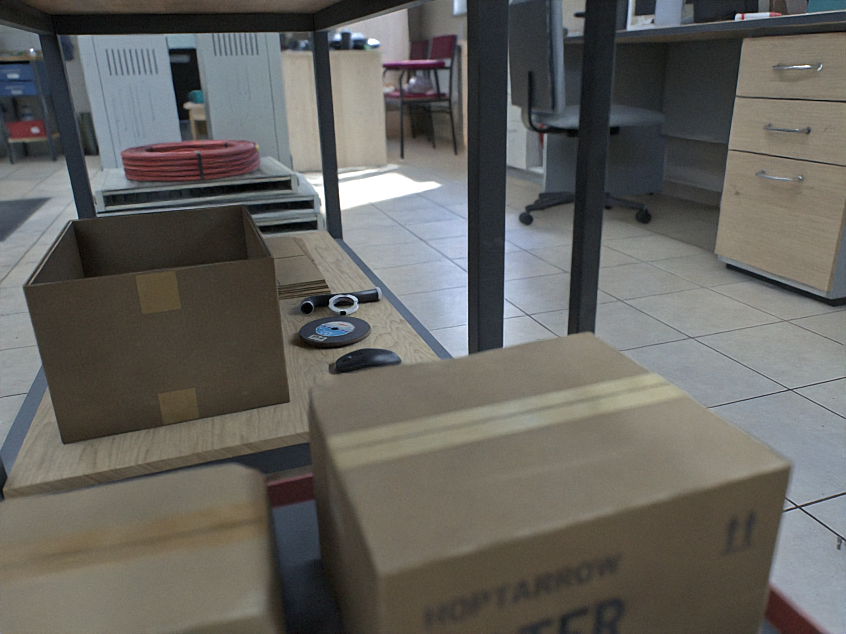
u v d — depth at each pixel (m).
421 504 0.421
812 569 0.889
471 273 0.904
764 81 1.859
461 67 5.633
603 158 0.701
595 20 0.650
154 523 0.471
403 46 6.091
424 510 0.415
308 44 4.620
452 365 0.618
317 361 1.085
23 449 0.853
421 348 1.123
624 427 0.502
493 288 0.895
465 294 1.985
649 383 0.567
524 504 0.418
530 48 2.529
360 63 4.270
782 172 1.844
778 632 0.562
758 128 1.901
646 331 1.679
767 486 0.451
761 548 0.472
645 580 0.442
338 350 1.124
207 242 1.221
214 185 2.049
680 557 0.446
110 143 2.499
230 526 0.465
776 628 0.569
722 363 1.492
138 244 1.181
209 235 1.218
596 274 0.747
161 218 1.180
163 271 0.833
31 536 0.462
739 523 0.455
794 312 1.775
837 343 1.577
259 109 2.645
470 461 0.464
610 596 0.435
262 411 0.931
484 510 0.413
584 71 0.679
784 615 0.561
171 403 0.893
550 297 1.941
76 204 1.683
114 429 0.878
